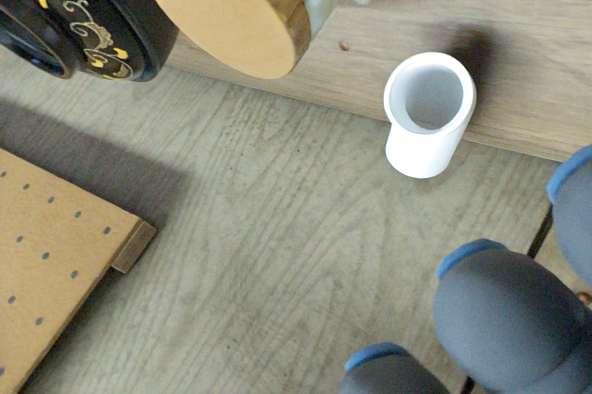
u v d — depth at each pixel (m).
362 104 0.377
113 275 0.417
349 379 0.086
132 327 0.386
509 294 0.074
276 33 0.216
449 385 0.286
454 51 0.280
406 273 0.325
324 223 0.365
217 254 0.388
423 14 0.268
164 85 0.510
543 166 0.325
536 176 0.324
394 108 0.254
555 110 0.280
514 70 0.269
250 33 0.228
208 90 0.482
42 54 0.341
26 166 0.485
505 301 0.074
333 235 0.358
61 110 0.555
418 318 0.309
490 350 0.075
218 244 0.392
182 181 0.439
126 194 0.457
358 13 0.294
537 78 0.266
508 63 0.267
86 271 0.393
